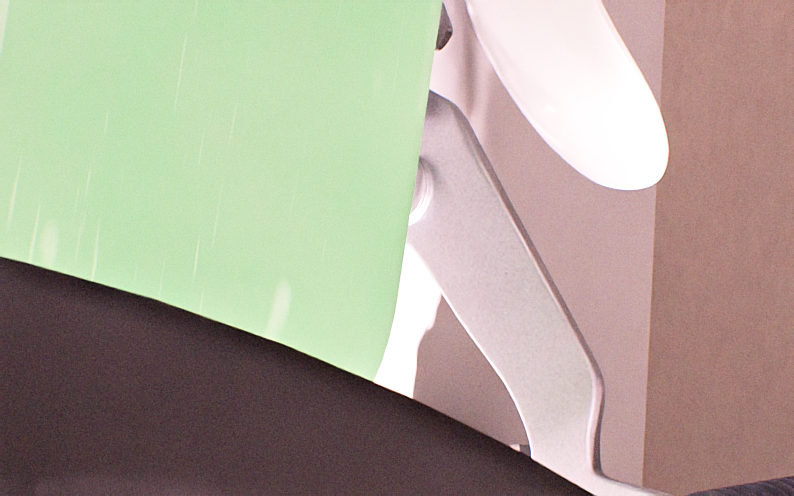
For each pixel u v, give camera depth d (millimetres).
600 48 480
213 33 447
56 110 418
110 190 430
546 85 509
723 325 881
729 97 875
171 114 440
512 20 508
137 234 436
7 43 408
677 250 892
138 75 433
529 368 559
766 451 872
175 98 440
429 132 583
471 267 571
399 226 496
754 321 873
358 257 485
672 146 892
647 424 904
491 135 640
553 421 553
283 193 466
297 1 464
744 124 872
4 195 410
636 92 479
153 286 440
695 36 884
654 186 703
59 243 421
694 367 890
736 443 880
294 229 469
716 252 882
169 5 437
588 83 491
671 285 895
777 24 861
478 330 567
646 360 708
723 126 878
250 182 458
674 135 891
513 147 648
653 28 696
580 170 543
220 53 449
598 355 688
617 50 476
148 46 434
